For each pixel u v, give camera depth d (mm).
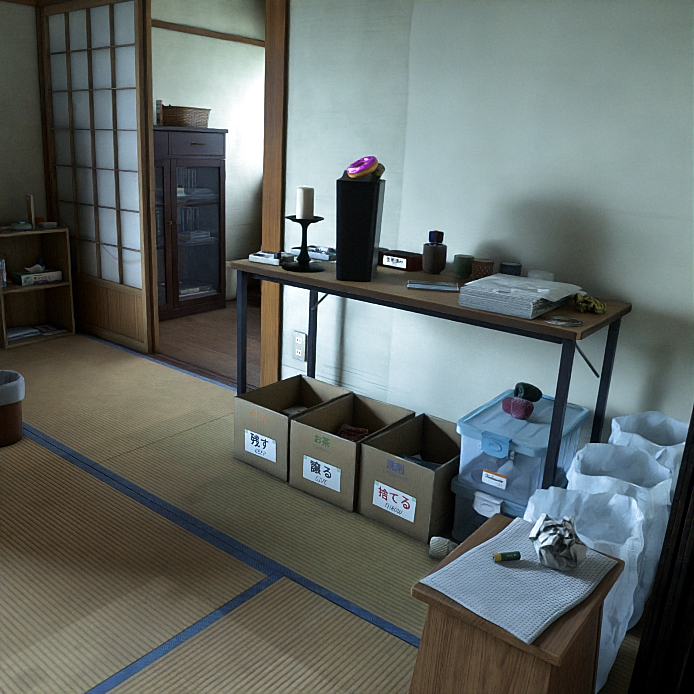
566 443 2070
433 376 2634
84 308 4142
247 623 1712
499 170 2296
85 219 3971
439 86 2368
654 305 2072
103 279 3955
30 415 2902
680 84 1899
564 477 2128
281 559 1989
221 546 2036
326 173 2755
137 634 1649
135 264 3748
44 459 2516
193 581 1866
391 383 2767
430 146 2439
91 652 1579
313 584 1880
